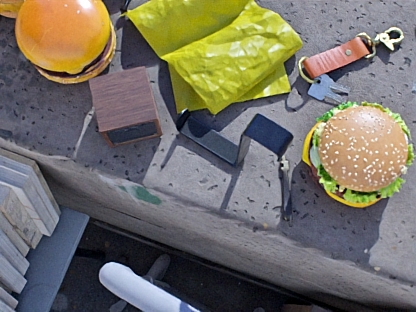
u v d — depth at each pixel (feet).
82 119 2.150
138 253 4.892
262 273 3.842
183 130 2.115
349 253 2.026
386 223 2.053
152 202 2.287
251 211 2.060
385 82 2.192
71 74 2.091
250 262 3.355
